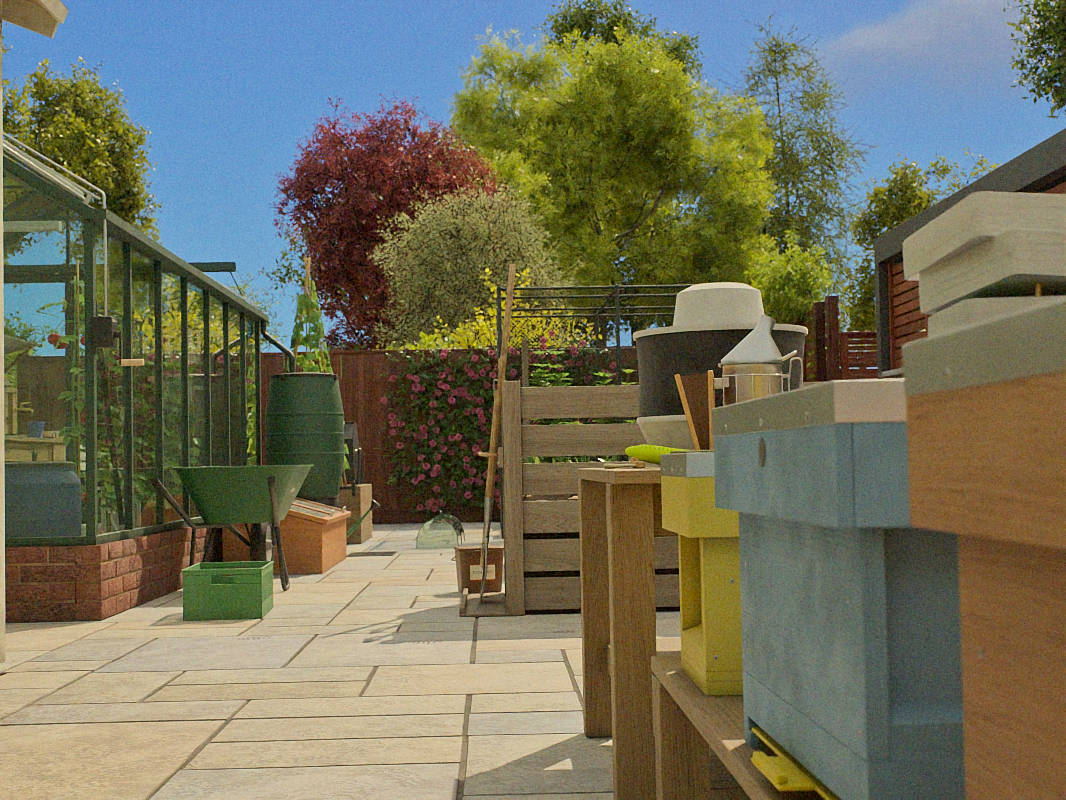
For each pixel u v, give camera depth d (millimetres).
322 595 6587
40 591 5642
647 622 2289
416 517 14610
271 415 9428
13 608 5635
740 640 1762
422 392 14612
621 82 38737
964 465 718
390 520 14600
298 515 7912
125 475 6286
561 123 39745
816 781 1196
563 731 3137
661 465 2005
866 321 40335
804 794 1235
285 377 9417
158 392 6887
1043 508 616
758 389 2385
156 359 6893
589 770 2731
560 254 35329
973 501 705
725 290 2936
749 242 38143
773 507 1212
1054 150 8542
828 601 1115
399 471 14626
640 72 38961
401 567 8303
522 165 34649
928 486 778
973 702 773
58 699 3716
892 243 12001
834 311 13860
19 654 4656
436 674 4025
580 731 3134
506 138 37074
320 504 9181
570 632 4957
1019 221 1226
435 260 22191
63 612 5640
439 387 14530
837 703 1093
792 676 1244
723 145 37696
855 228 39865
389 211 27797
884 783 1014
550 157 38237
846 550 1059
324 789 2613
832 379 13831
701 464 1748
